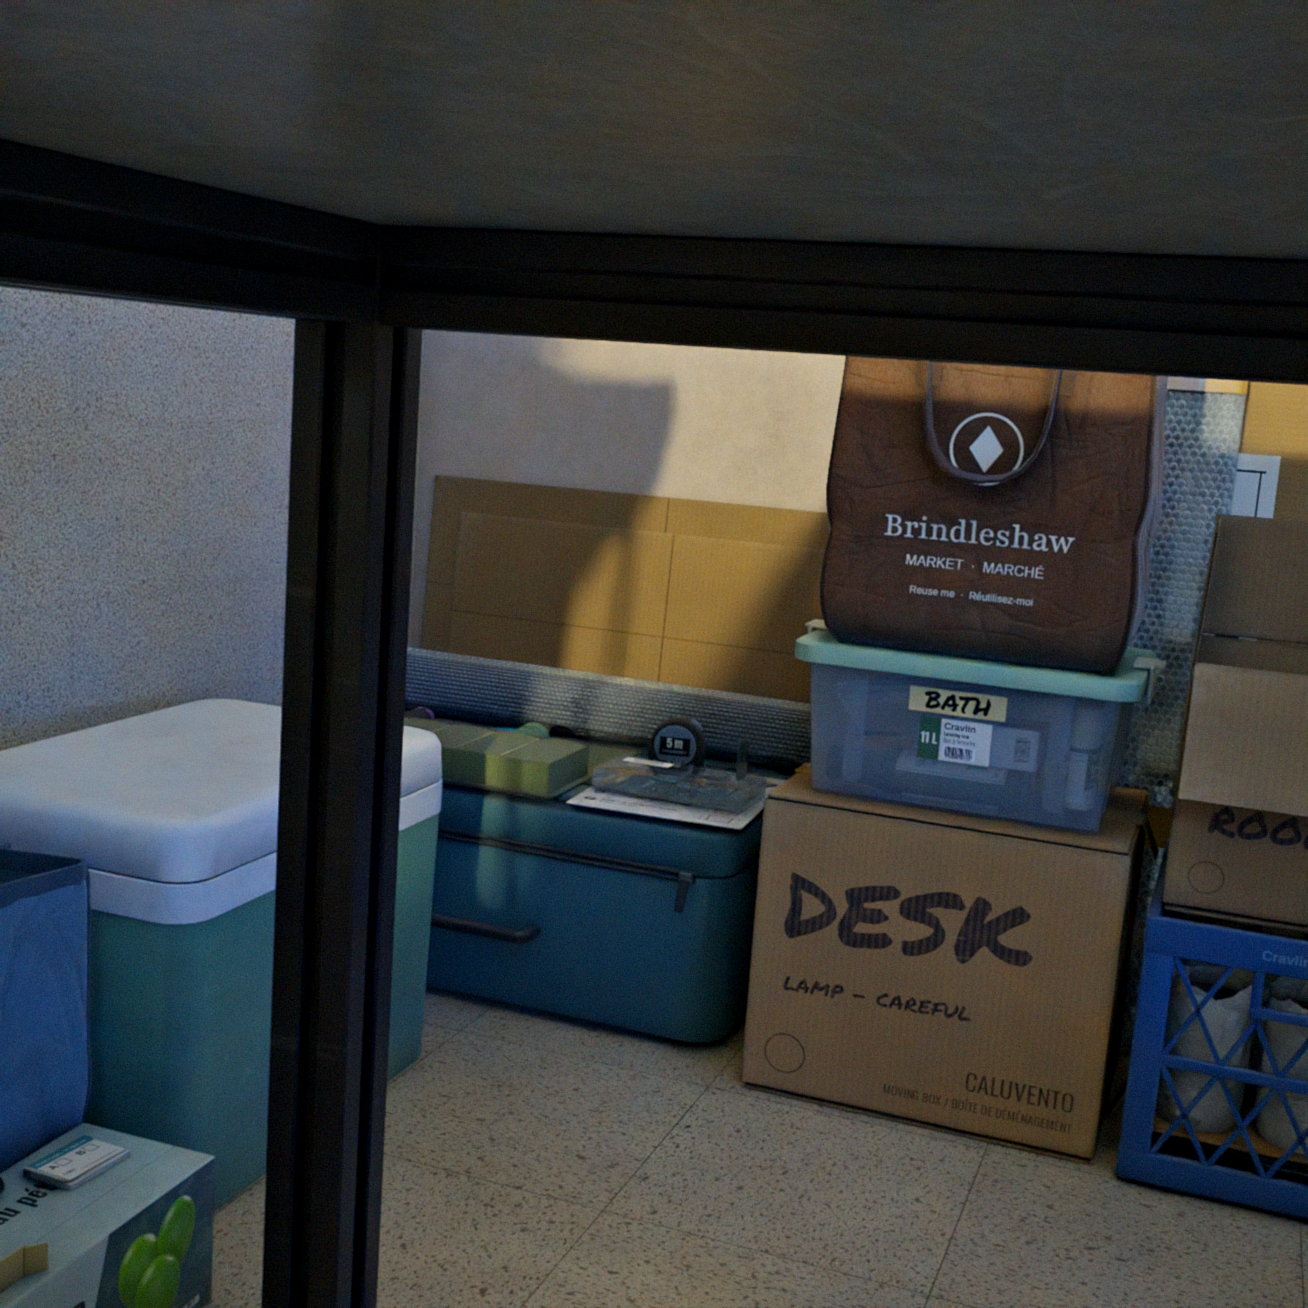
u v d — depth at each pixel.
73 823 1.380
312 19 0.298
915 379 1.662
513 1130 1.650
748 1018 1.775
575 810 1.893
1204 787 1.539
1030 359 0.632
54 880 1.282
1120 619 1.623
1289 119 0.328
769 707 2.133
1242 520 1.790
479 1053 1.831
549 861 1.901
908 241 0.633
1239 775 1.532
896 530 1.696
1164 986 1.585
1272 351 0.601
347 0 0.281
